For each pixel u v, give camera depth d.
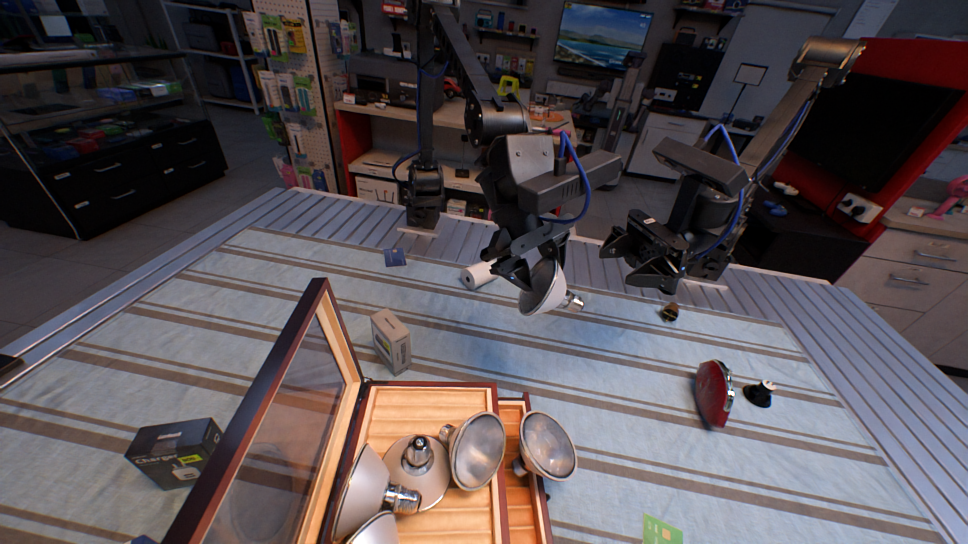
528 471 0.472
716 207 0.439
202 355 0.611
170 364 0.590
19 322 1.627
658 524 0.480
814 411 0.667
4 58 1.687
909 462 0.604
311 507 0.377
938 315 1.793
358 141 1.918
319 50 1.736
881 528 0.511
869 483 0.564
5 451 0.461
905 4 3.374
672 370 0.709
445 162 2.047
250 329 0.669
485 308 0.793
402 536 0.394
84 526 0.410
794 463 0.577
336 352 0.457
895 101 1.498
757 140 0.570
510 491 0.477
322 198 1.132
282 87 1.737
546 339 0.738
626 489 0.513
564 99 4.290
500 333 0.736
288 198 1.103
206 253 0.843
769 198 1.931
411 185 0.932
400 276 0.850
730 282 1.004
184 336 0.639
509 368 0.666
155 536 0.410
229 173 3.112
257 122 4.325
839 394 0.719
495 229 1.094
